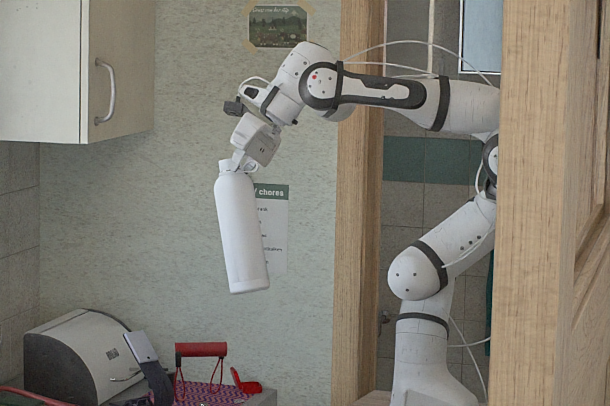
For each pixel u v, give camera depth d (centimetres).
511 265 106.2
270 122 393.3
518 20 103.9
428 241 353.4
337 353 395.0
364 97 344.2
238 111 359.0
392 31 554.9
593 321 140.2
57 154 410.2
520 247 105.9
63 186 410.9
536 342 106.4
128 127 385.1
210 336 405.0
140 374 403.7
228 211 354.7
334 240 392.7
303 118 390.9
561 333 109.6
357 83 344.5
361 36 383.0
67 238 412.5
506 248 106.1
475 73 552.2
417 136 557.4
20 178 401.9
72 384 378.3
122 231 408.0
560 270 106.0
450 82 347.7
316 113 356.6
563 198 105.1
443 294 362.1
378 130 394.1
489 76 550.9
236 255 354.1
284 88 355.2
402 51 554.8
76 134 363.5
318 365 398.0
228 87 395.2
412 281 349.1
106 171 407.0
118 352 395.3
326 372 397.7
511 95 104.7
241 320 402.1
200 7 394.5
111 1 370.4
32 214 409.7
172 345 408.2
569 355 117.3
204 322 405.0
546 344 106.3
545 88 104.1
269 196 395.8
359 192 388.1
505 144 105.2
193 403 384.3
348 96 344.4
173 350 408.3
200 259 403.1
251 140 350.6
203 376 407.0
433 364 359.3
